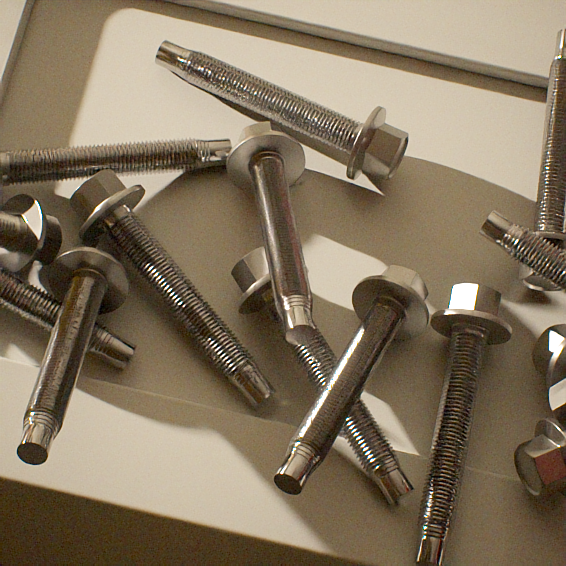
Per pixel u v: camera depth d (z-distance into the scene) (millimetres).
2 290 546
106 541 553
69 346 522
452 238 584
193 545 545
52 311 549
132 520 541
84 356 560
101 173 560
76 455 541
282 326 551
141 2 608
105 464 540
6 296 548
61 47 600
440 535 529
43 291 551
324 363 545
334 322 570
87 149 568
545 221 568
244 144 567
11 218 551
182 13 608
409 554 537
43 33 601
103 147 570
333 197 586
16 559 572
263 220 551
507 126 601
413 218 586
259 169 567
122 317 566
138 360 561
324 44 607
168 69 595
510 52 603
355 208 586
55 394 505
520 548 540
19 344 560
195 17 608
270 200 554
